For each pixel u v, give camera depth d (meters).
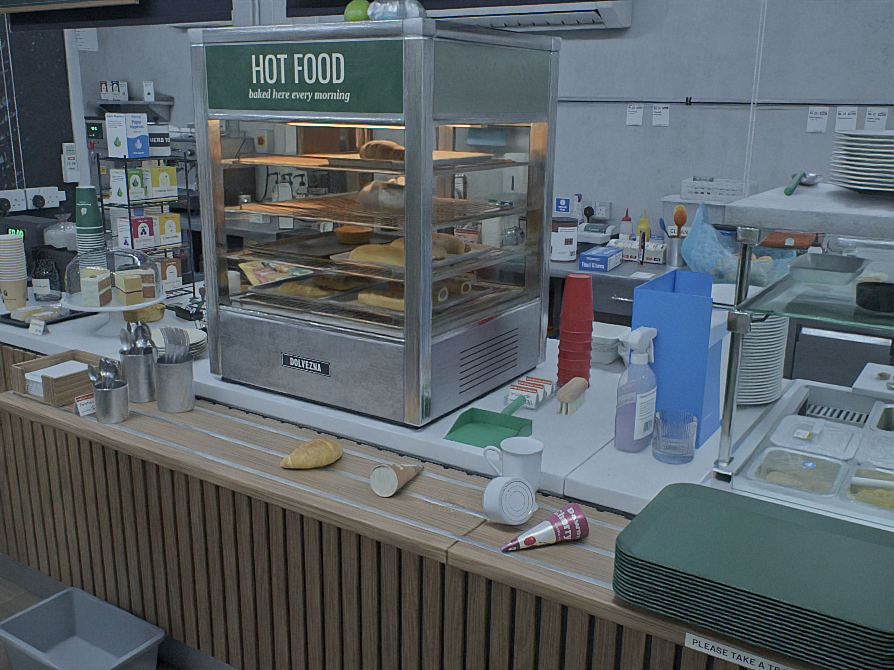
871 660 1.118
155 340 2.400
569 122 4.401
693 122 4.066
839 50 3.672
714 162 4.053
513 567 1.423
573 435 1.880
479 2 2.161
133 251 2.857
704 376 1.773
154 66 5.959
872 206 1.467
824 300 3.205
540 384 2.066
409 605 1.946
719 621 1.223
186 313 2.797
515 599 1.794
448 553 1.479
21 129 3.661
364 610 2.029
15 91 3.614
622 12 4.019
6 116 3.599
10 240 2.820
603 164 4.351
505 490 1.521
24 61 3.627
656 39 4.076
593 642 1.699
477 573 1.454
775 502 1.561
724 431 1.680
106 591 2.638
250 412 2.116
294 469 1.788
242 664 2.341
